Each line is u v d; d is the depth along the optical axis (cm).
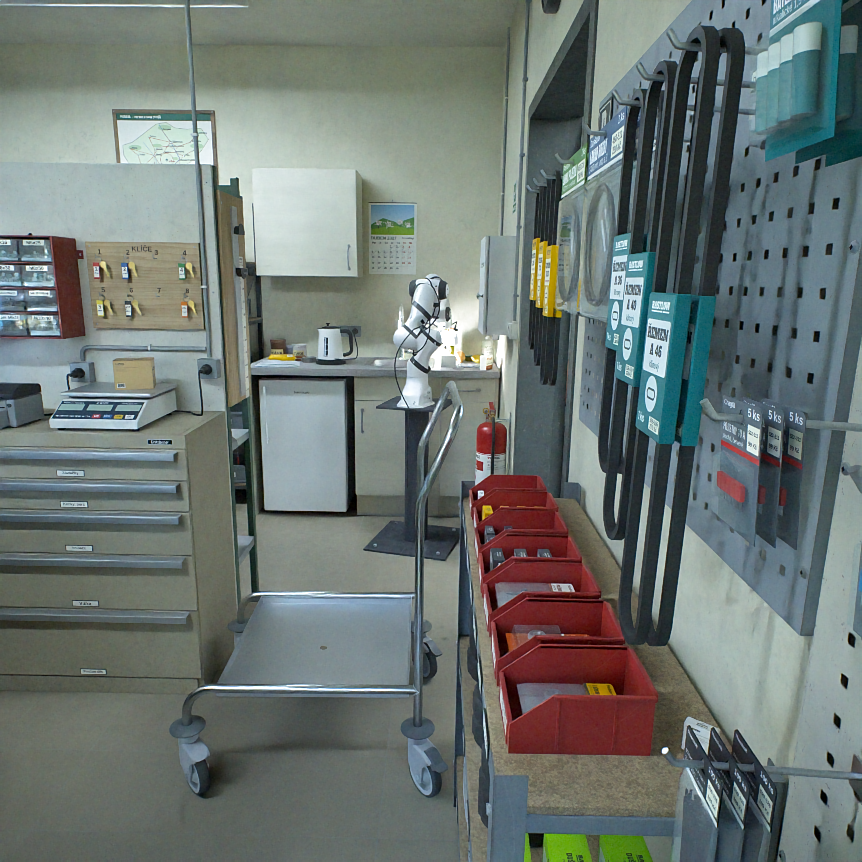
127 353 240.7
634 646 96.7
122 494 210.7
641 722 73.4
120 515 209.7
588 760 73.5
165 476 209.1
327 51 390.8
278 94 396.5
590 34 159.2
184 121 400.0
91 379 240.1
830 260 57.7
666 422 57.6
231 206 241.7
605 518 74.4
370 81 394.1
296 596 233.4
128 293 234.0
